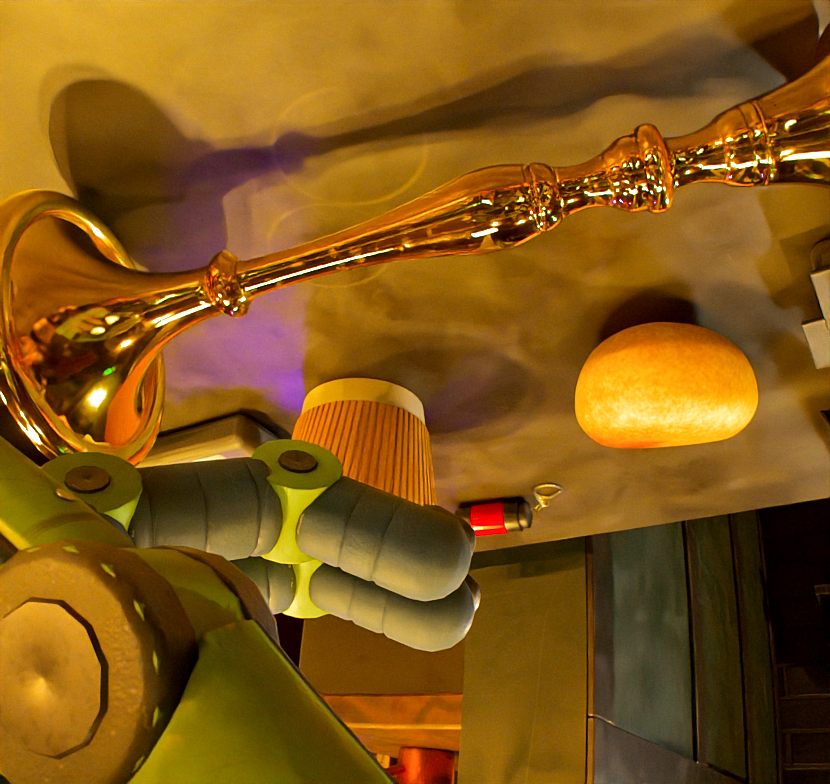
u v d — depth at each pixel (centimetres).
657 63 21.3
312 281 34.9
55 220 29.3
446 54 22.7
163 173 29.8
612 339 31.8
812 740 141.4
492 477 50.9
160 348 29.4
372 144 26.8
